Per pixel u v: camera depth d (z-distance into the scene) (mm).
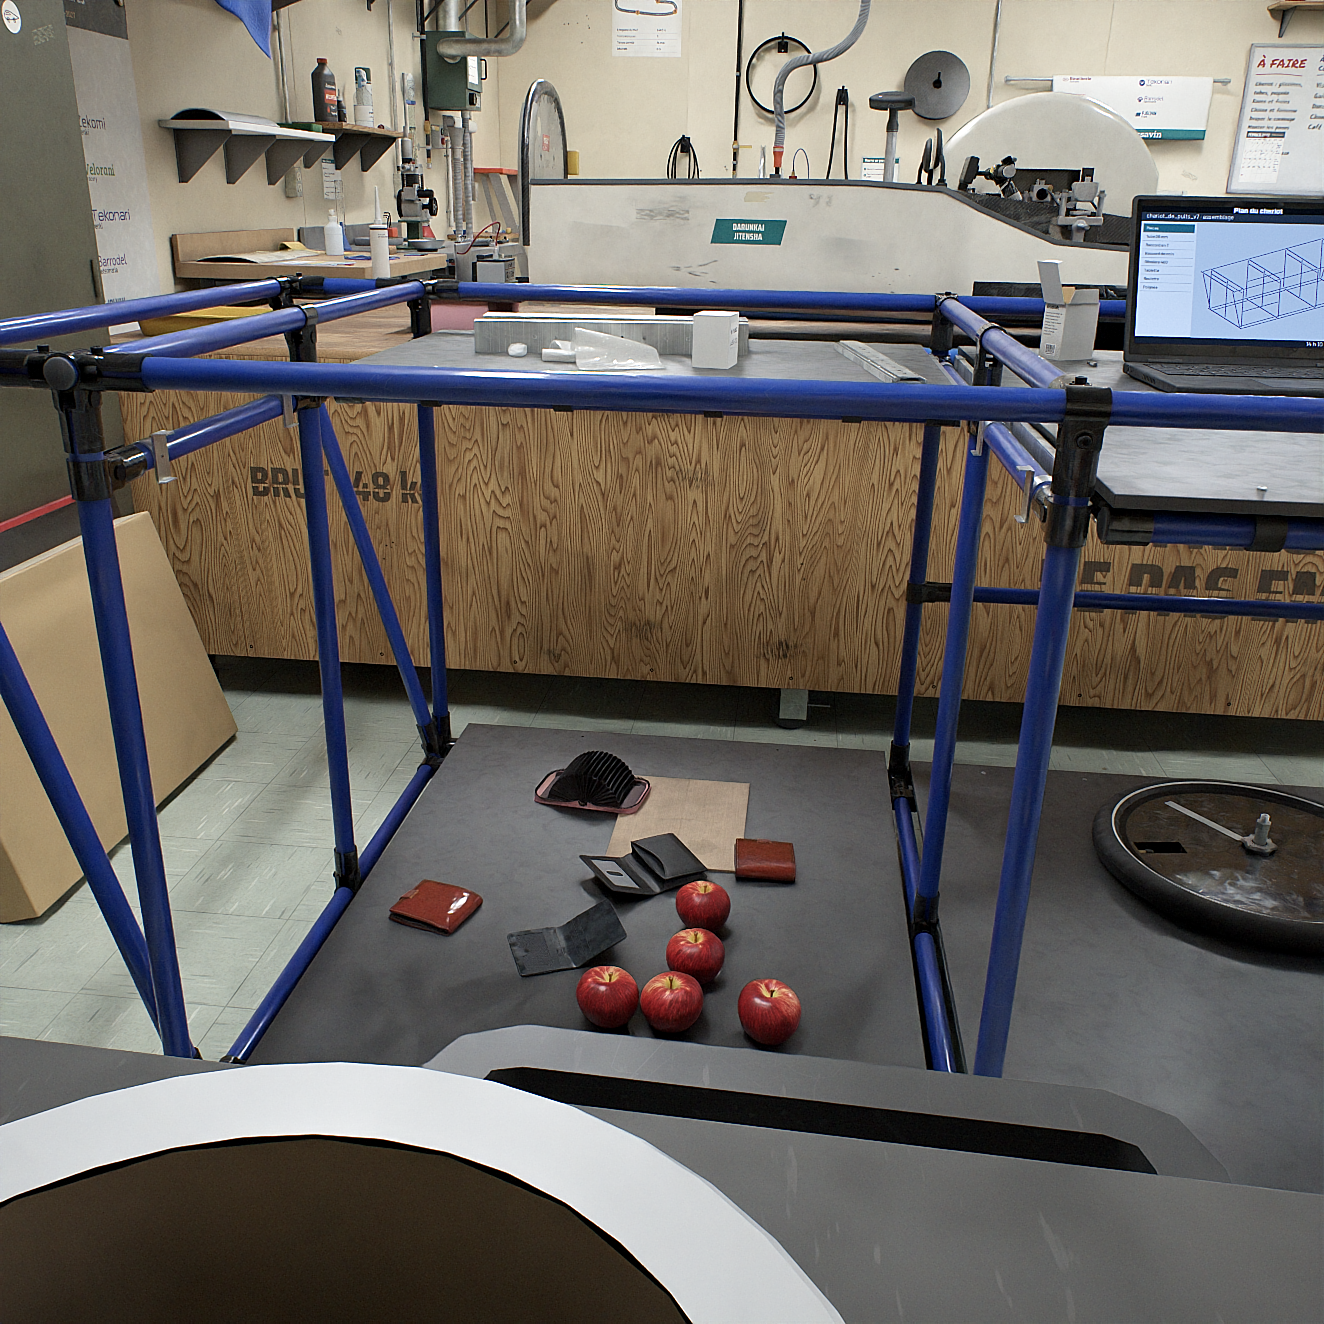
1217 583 2432
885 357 1682
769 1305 92
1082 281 2380
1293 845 1874
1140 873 1779
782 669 2603
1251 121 7019
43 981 1800
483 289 1972
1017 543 2448
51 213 2234
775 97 4543
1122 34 6948
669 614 2586
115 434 2489
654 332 1757
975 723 2759
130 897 2017
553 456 2491
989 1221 160
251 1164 107
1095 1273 153
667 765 2176
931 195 2394
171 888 2045
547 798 2021
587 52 7293
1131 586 2453
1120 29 6940
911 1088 219
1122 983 1592
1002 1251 156
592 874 1822
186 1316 112
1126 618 2479
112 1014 1732
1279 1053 1466
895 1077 222
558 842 1910
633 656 2630
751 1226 99
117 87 3322
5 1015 1725
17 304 2152
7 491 2154
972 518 1505
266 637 2713
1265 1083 1415
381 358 1665
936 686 2577
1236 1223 161
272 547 2633
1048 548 1006
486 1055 225
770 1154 171
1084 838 1954
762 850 1853
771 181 2489
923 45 7080
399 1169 107
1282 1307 149
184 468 2591
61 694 2076
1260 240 1636
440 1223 109
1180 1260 155
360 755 2541
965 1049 1462
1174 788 2049
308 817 2286
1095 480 980
